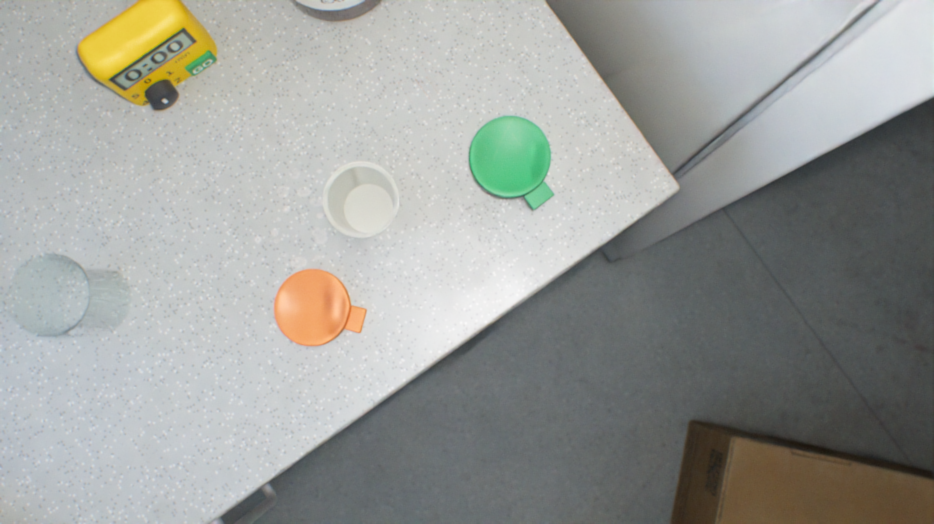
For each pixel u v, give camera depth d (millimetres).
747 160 706
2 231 646
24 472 633
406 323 636
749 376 1540
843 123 540
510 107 646
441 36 650
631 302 1552
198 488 630
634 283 1554
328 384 634
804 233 1555
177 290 640
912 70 448
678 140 814
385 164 644
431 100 647
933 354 1537
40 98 652
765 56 569
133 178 647
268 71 651
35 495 632
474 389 1546
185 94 650
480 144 597
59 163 648
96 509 631
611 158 642
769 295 1549
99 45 570
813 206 1558
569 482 1532
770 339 1544
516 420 1541
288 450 631
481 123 645
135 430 634
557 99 646
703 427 1435
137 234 644
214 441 632
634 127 643
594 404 1541
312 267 640
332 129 647
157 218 644
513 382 1546
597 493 1530
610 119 644
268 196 644
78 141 649
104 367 637
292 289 637
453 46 650
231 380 635
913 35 431
